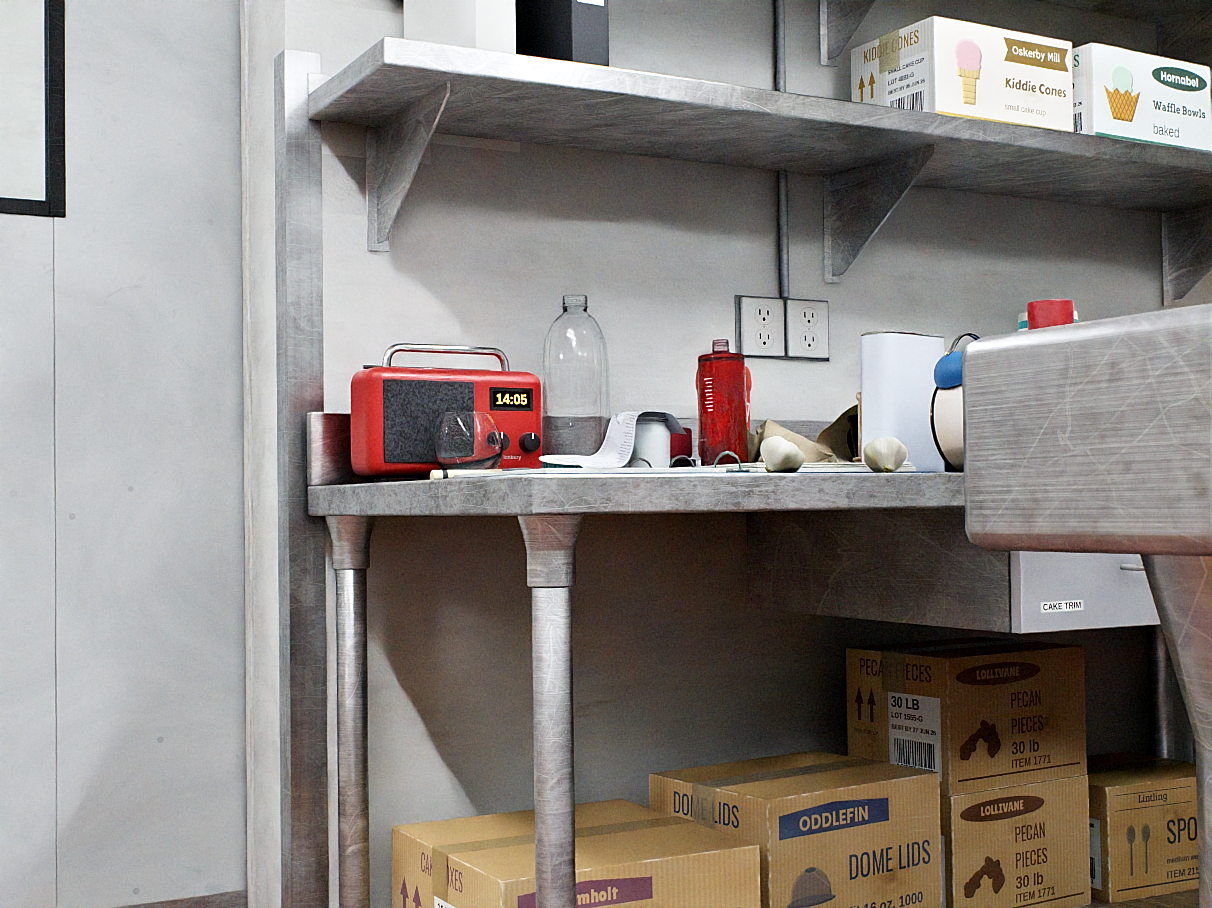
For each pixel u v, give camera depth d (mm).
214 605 2250
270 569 2172
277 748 2142
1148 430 249
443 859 1911
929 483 1711
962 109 2377
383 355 2164
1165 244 2913
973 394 285
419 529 2182
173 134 2242
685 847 1923
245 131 2266
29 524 2131
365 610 2060
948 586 1926
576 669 2295
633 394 2356
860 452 1989
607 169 2346
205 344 2255
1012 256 2734
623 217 2357
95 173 2188
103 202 2192
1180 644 271
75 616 2156
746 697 2437
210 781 2239
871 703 2365
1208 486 239
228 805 2250
